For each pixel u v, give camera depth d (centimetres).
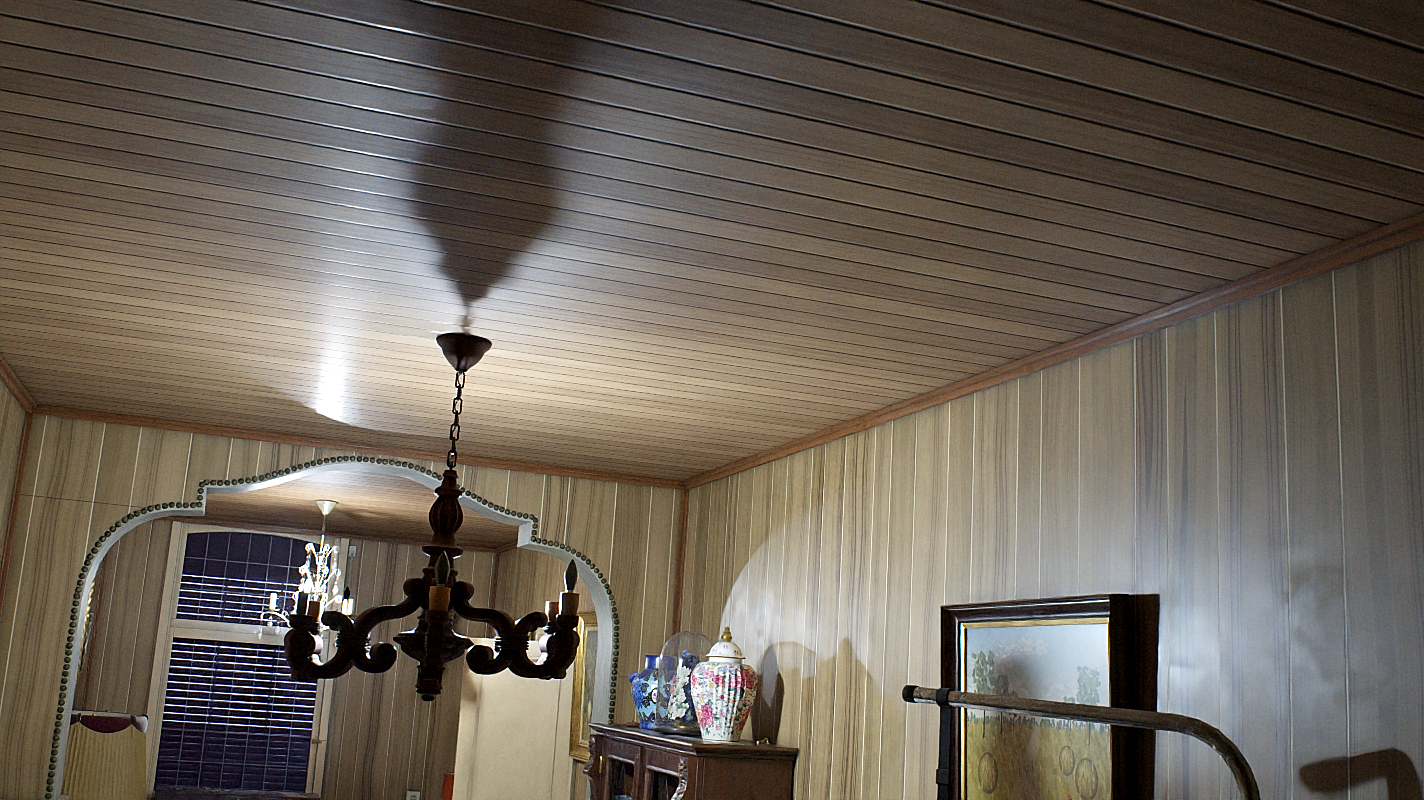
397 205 241.9
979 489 337.3
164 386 425.5
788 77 180.9
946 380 348.5
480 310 309.8
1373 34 157.6
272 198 242.1
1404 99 173.6
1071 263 249.4
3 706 454.9
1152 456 274.2
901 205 225.8
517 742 699.4
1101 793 273.2
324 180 231.3
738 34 169.7
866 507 396.4
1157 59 168.3
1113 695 267.0
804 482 442.2
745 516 489.0
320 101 198.2
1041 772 293.9
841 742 391.2
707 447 471.2
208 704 845.3
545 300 298.0
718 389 377.0
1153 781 260.0
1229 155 195.8
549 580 769.5
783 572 448.9
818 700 409.8
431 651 286.6
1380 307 221.7
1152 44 164.6
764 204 229.6
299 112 202.7
